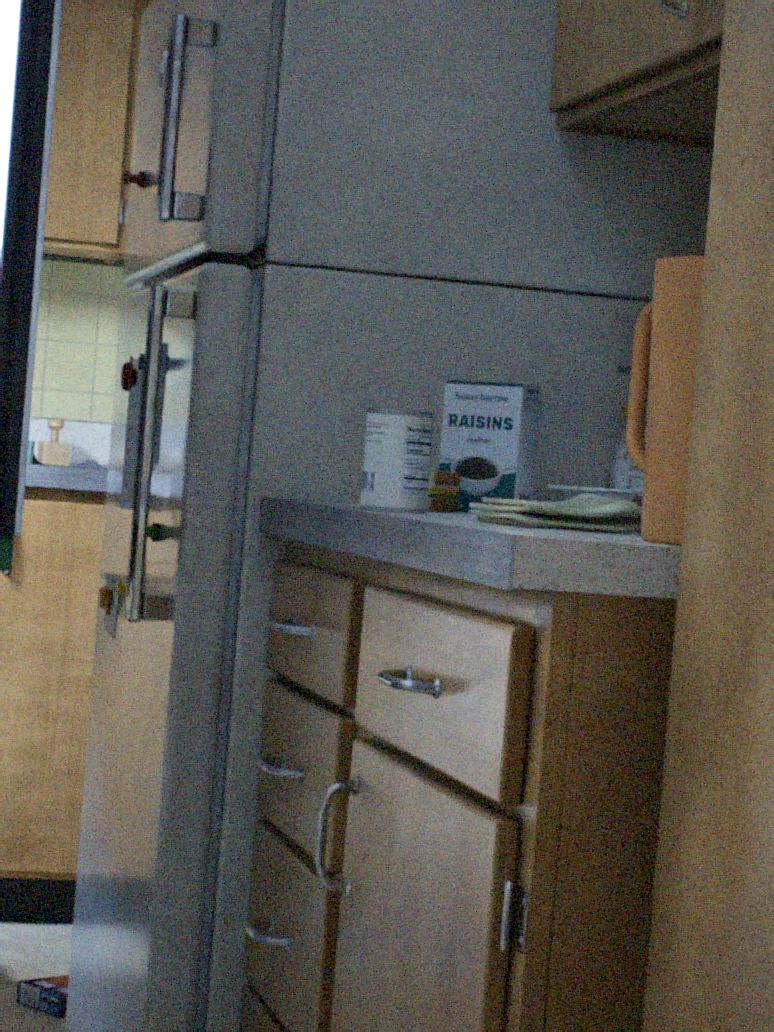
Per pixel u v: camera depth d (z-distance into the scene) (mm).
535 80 2751
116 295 5223
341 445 2711
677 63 2357
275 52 2689
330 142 2696
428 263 2728
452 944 1834
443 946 1859
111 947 2985
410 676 2016
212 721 2688
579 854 1727
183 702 2678
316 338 2700
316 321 2699
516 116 2747
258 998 2595
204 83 2746
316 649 2401
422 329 2730
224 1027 2703
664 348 1819
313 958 2310
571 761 1723
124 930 2882
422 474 2303
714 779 1599
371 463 2300
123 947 2880
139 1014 2713
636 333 1930
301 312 2695
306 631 2413
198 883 2691
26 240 2135
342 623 2293
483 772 1786
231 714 2695
